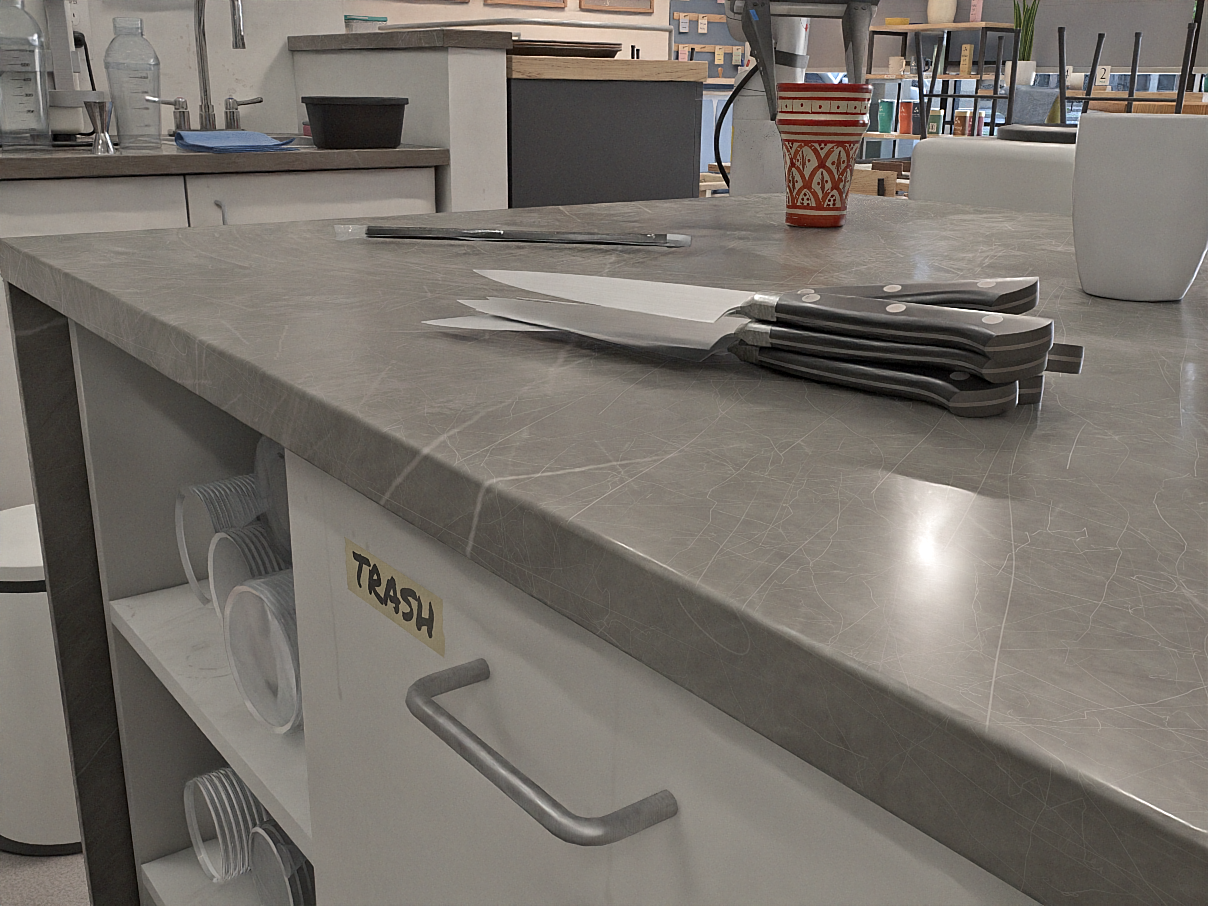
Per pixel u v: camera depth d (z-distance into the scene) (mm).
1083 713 231
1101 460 388
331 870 587
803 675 261
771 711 272
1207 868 193
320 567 530
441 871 482
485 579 410
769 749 306
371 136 2057
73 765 1012
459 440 399
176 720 1024
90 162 1772
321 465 457
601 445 396
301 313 610
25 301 896
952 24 6080
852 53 1043
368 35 2270
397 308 628
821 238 943
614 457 384
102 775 1027
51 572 958
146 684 999
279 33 2550
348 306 631
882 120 6613
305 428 464
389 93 2269
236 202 1939
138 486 953
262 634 758
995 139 1378
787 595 282
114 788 1037
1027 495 354
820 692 258
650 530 321
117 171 1798
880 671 246
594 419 426
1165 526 330
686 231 975
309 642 557
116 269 739
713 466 376
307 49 2492
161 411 949
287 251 827
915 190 1383
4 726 1585
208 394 550
